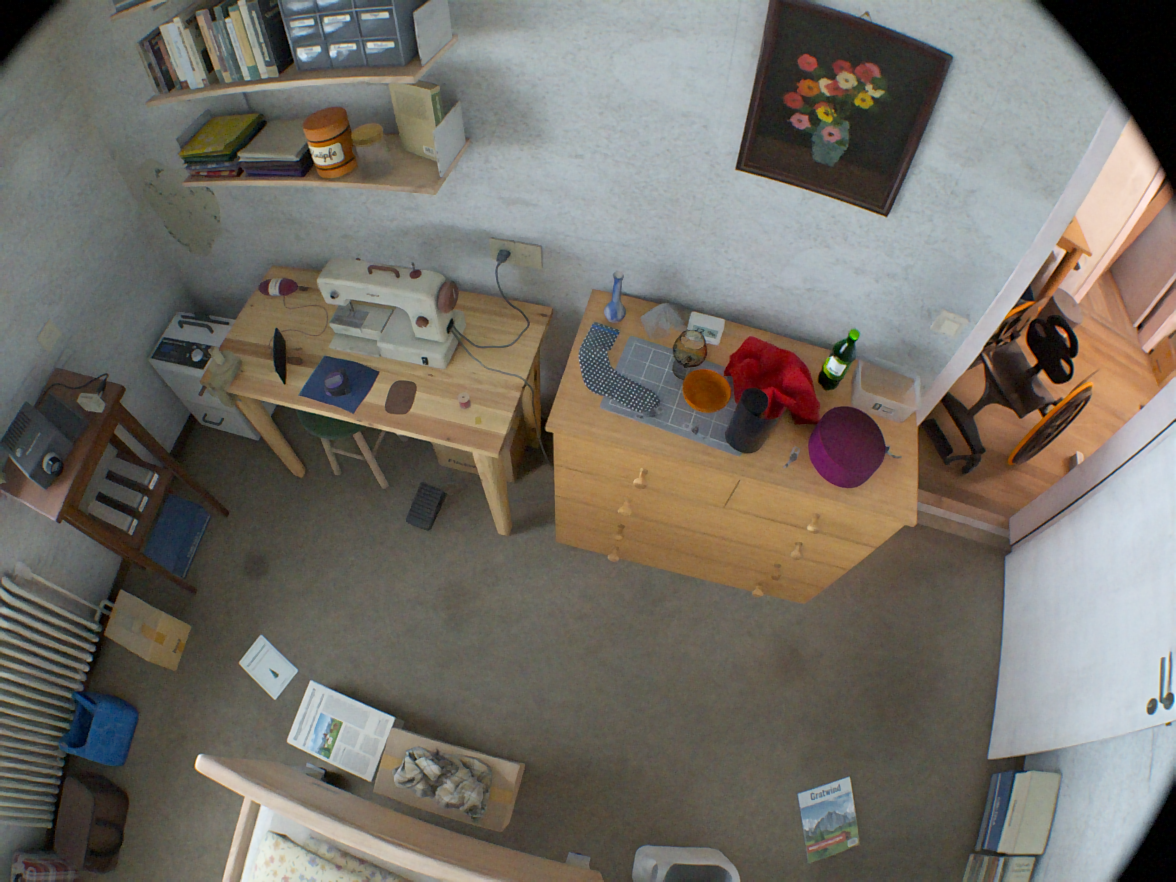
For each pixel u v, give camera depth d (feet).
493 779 5.585
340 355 5.760
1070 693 4.817
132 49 3.619
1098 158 2.357
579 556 7.475
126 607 6.485
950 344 4.647
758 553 6.064
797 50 2.892
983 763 6.079
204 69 3.301
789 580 6.473
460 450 7.436
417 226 5.456
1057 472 7.784
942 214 3.557
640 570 7.386
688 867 5.896
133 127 4.614
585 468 5.493
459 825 6.183
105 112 4.391
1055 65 2.015
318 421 6.531
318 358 5.757
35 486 4.645
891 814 5.960
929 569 7.245
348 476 7.970
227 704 6.719
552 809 6.257
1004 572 7.157
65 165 4.434
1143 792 3.296
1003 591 7.044
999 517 7.507
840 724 6.503
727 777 6.334
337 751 6.057
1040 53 2.014
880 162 3.402
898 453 4.817
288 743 6.546
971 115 2.732
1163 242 7.590
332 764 6.458
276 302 6.103
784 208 4.137
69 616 5.931
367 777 5.945
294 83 3.307
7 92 3.117
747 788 6.264
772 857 5.886
